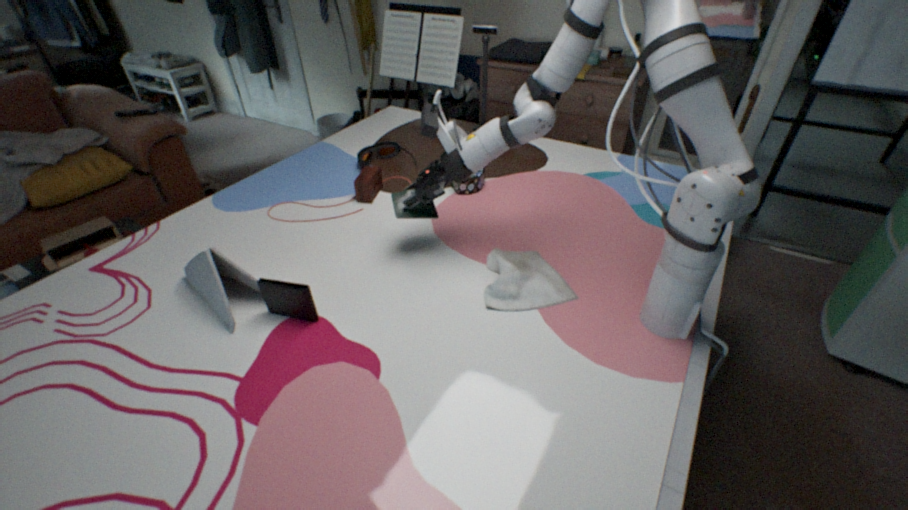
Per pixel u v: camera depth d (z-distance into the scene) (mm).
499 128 873
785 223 2587
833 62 2068
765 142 3484
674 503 601
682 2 669
